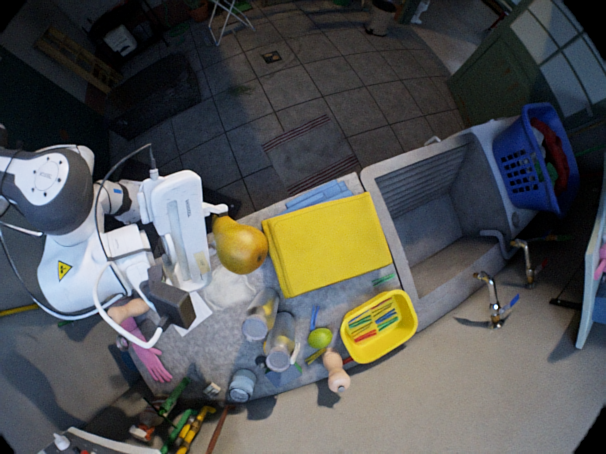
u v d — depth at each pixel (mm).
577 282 221
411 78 1525
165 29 1529
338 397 484
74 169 143
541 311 291
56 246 178
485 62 927
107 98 1164
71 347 607
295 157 1487
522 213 625
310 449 326
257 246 294
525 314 337
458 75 1309
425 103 1513
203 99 1513
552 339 196
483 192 682
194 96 1409
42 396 265
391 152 1494
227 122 1503
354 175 618
